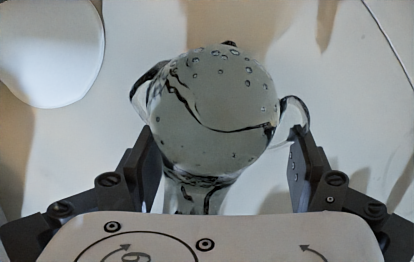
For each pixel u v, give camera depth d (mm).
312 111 177
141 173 129
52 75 187
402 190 155
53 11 184
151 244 79
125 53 206
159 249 77
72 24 191
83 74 203
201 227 84
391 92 162
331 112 174
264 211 183
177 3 198
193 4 196
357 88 169
